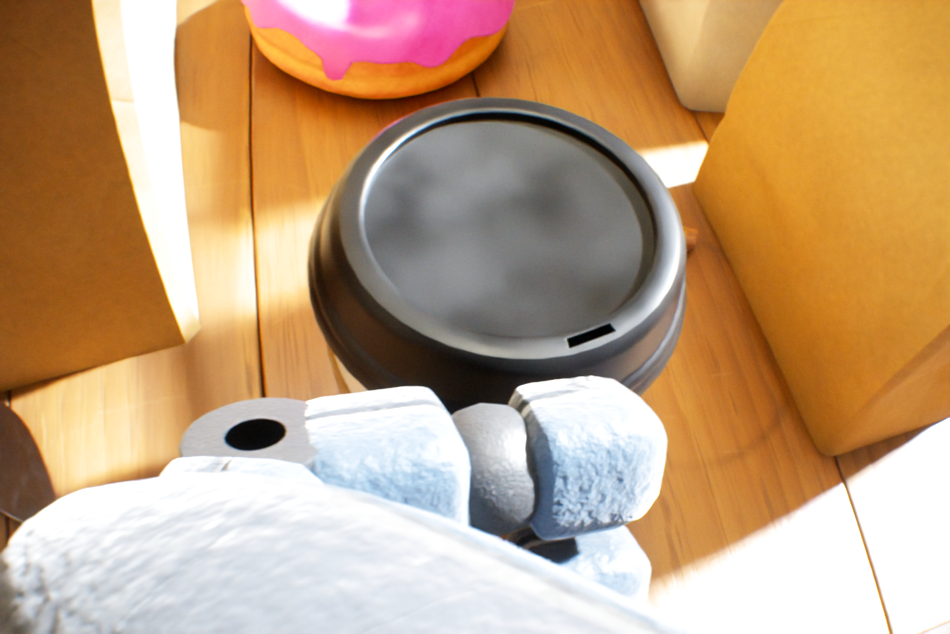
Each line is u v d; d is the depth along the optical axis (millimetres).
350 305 123
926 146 175
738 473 238
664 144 294
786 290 242
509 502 87
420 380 123
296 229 251
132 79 148
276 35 255
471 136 141
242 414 86
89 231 174
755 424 247
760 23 268
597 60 310
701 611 218
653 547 224
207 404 221
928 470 250
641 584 100
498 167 138
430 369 120
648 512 228
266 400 89
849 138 193
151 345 222
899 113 180
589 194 138
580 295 127
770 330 258
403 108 281
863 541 236
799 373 247
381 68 257
